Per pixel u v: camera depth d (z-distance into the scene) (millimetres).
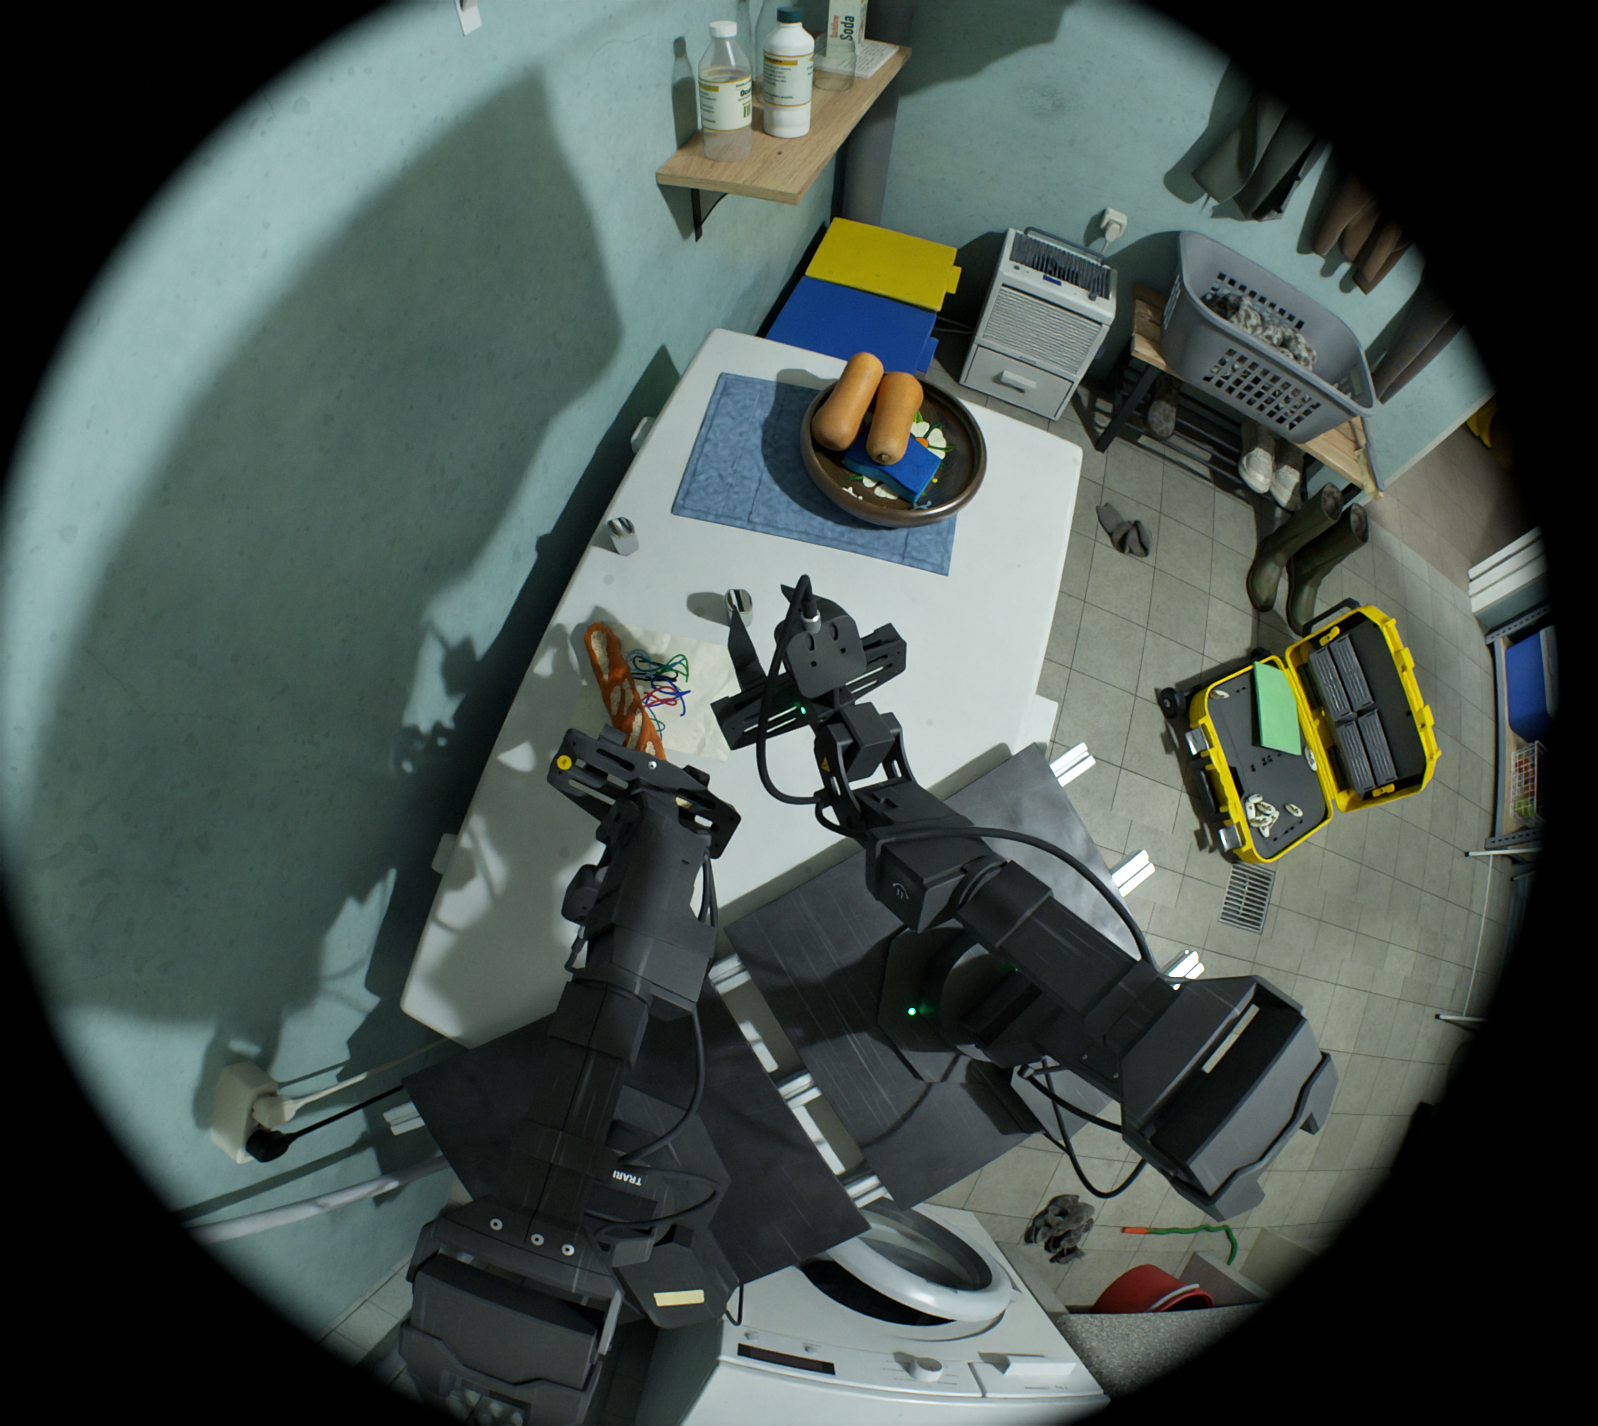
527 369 703
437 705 792
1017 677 778
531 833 729
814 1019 645
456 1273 223
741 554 816
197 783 420
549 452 838
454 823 933
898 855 395
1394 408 1327
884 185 1484
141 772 355
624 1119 606
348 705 612
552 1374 193
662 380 1095
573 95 499
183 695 387
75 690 278
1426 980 1393
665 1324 497
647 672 777
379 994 815
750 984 689
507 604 887
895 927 670
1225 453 1881
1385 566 1793
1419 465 1948
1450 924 1438
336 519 507
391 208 390
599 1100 305
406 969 886
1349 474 1366
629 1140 562
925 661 782
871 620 795
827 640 428
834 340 1427
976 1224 1216
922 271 1503
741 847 728
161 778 378
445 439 616
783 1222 582
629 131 628
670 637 788
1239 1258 1188
